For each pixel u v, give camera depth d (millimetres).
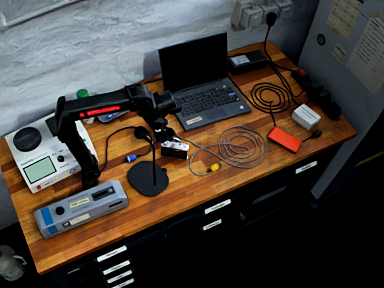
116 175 1451
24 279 2230
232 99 1529
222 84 1567
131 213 1384
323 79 1614
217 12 1456
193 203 1376
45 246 1367
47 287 2198
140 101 1041
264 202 2030
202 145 1469
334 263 2086
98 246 1349
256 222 2024
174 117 1535
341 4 1279
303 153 1418
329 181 1940
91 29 1285
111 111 1061
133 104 1050
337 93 1572
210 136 1483
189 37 1564
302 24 1765
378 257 2069
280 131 1442
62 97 1038
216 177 1409
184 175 1424
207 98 1539
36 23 1153
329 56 1500
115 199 1313
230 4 1428
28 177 1385
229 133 1476
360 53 1325
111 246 1468
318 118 1424
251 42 1761
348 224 2167
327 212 2210
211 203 1512
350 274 2051
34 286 2207
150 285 2146
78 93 1411
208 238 1905
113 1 1176
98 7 1183
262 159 1417
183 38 1556
